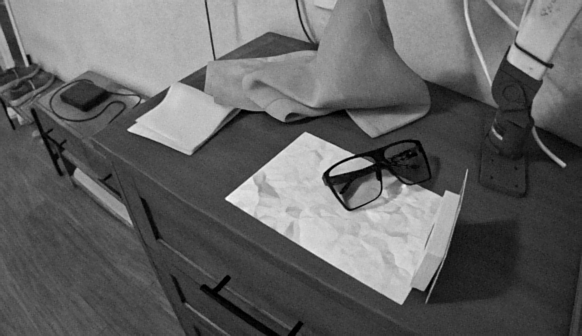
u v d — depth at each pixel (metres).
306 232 0.422
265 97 0.591
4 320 1.141
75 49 1.513
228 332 0.783
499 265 0.377
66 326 1.159
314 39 0.787
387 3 0.641
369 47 0.519
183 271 0.679
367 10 0.494
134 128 0.561
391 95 0.557
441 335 0.323
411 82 0.553
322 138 0.545
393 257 0.394
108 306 1.236
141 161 0.512
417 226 0.424
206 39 0.984
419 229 0.421
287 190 0.470
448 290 0.360
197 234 0.529
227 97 0.610
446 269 0.379
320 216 0.439
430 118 0.585
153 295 1.281
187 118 0.565
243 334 0.723
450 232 0.337
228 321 0.728
